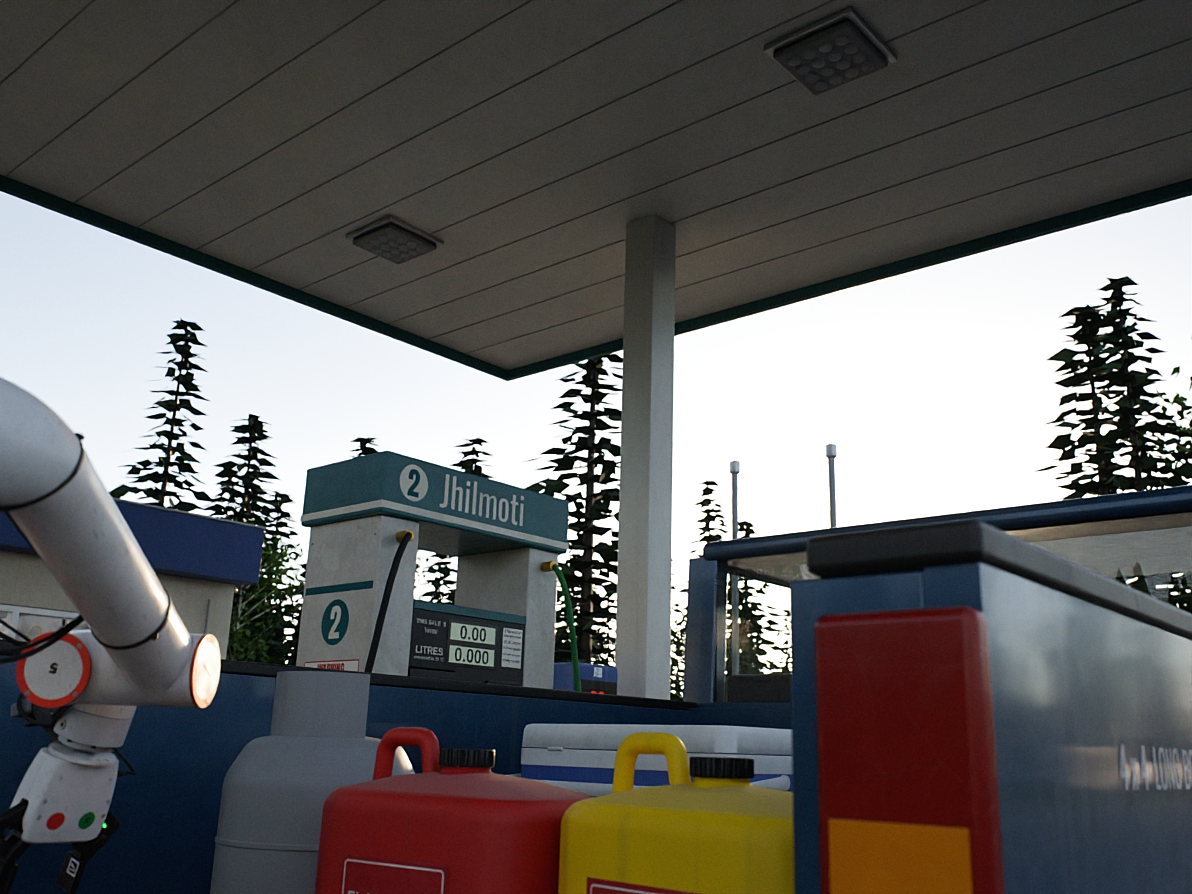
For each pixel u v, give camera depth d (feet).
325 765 5.418
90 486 3.048
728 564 12.053
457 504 15.389
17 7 15.841
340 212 21.657
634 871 3.732
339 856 4.468
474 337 28.040
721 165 19.487
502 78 17.157
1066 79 16.735
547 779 7.506
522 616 16.161
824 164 19.347
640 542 19.625
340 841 4.486
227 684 7.337
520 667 15.976
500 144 19.035
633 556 19.657
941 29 15.684
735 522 32.469
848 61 16.124
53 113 18.519
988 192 20.120
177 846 6.904
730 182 20.056
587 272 24.020
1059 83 16.839
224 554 30.473
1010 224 21.287
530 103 17.798
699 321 26.203
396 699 8.385
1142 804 3.032
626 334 21.037
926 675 2.362
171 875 6.846
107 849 6.575
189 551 29.690
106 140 19.307
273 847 5.260
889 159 19.120
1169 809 3.223
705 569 11.937
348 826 4.474
